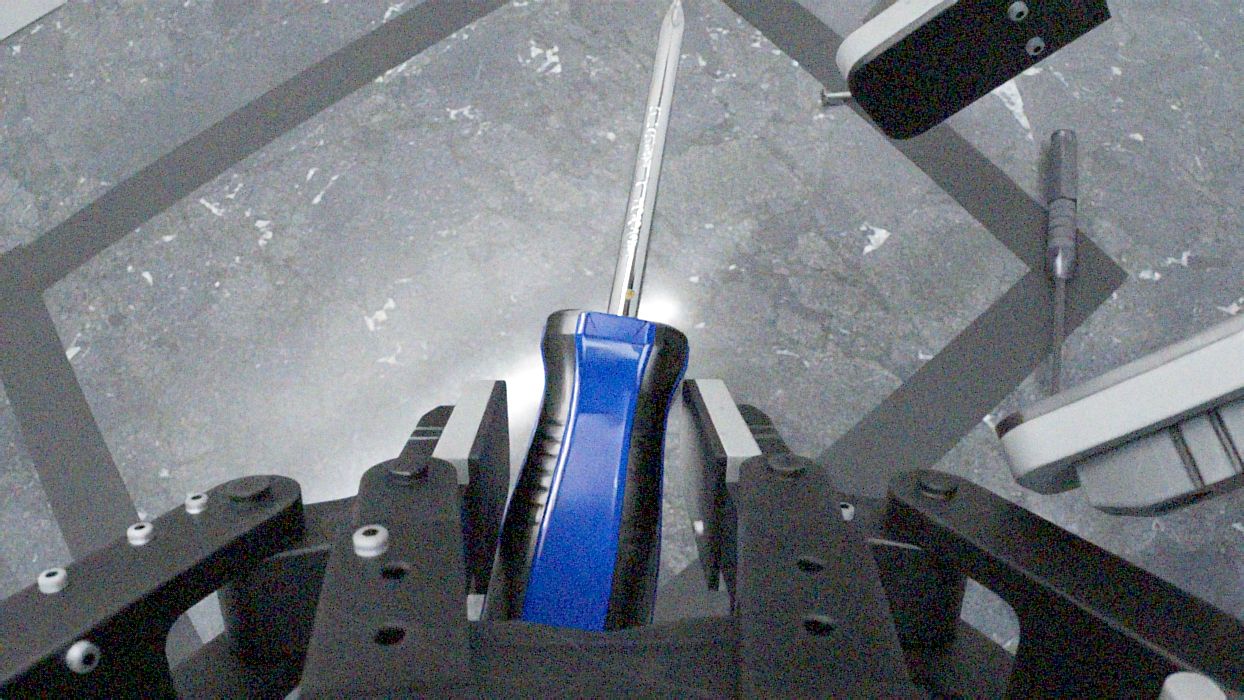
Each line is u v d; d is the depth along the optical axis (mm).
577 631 67
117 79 425
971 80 110
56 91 423
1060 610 69
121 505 318
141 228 379
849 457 323
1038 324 348
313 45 430
